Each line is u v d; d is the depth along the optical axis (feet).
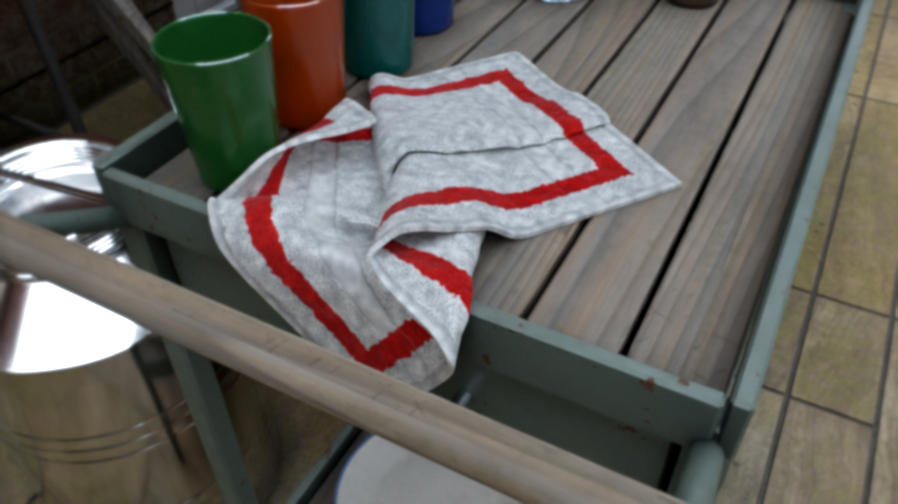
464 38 2.357
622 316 1.471
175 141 1.891
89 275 1.368
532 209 1.700
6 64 6.353
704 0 2.471
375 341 1.518
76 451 3.107
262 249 1.528
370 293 1.451
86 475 3.217
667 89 2.157
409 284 1.383
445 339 1.339
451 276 1.397
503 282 1.544
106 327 2.841
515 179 1.780
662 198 1.747
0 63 6.300
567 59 2.252
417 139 1.738
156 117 7.007
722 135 1.946
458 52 2.288
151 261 1.886
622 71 2.192
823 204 5.967
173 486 3.427
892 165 6.349
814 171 1.679
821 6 2.510
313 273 1.503
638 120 1.995
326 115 1.877
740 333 1.438
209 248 1.675
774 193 1.760
